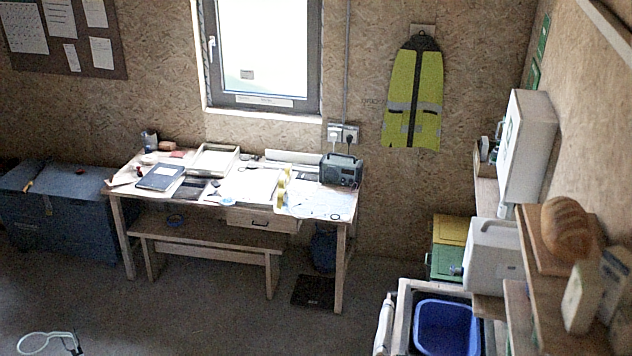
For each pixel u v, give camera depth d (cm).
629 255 118.5
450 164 350.5
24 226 386.0
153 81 365.1
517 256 194.8
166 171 353.3
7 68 384.6
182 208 417.5
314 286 370.2
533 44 288.8
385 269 389.3
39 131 408.0
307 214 316.8
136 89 371.2
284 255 401.6
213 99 374.1
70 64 370.0
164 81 363.3
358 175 334.8
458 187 357.9
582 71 193.9
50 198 365.6
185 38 344.1
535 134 221.6
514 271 198.4
